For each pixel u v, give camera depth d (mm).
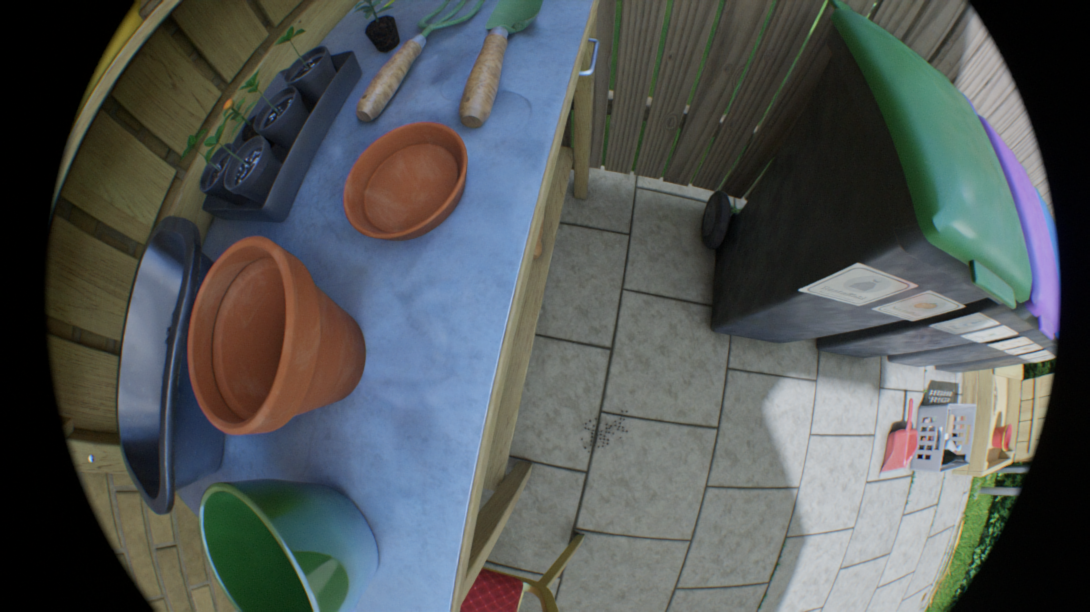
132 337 180
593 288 1148
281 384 138
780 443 962
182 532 236
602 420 1034
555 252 1189
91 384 125
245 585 122
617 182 1251
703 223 1152
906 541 717
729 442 983
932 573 569
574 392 1063
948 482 747
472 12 359
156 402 207
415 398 241
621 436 1016
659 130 939
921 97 216
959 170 182
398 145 293
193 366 144
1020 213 176
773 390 1015
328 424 238
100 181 125
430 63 341
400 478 225
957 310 389
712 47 609
